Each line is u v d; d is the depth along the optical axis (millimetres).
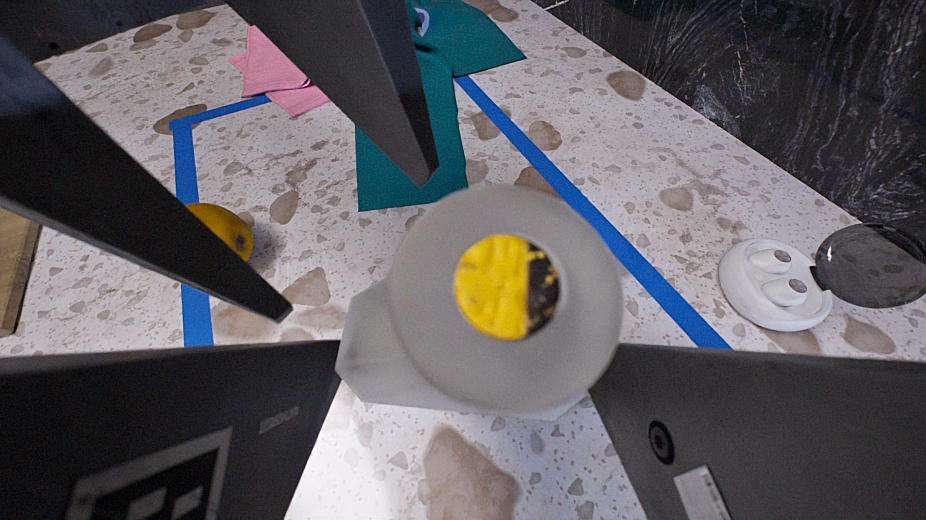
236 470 56
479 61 449
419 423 217
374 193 324
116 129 395
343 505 194
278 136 379
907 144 252
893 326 242
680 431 63
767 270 238
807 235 286
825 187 305
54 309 269
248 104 414
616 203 312
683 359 62
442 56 438
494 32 490
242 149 369
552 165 341
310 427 84
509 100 404
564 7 494
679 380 63
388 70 83
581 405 220
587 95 405
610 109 389
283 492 71
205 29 529
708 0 329
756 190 315
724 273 249
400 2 82
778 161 330
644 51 409
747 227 293
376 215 312
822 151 297
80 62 483
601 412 96
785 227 292
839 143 285
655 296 260
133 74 461
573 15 485
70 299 273
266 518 65
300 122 392
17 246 291
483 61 449
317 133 380
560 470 201
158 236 56
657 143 355
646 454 73
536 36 486
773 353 57
